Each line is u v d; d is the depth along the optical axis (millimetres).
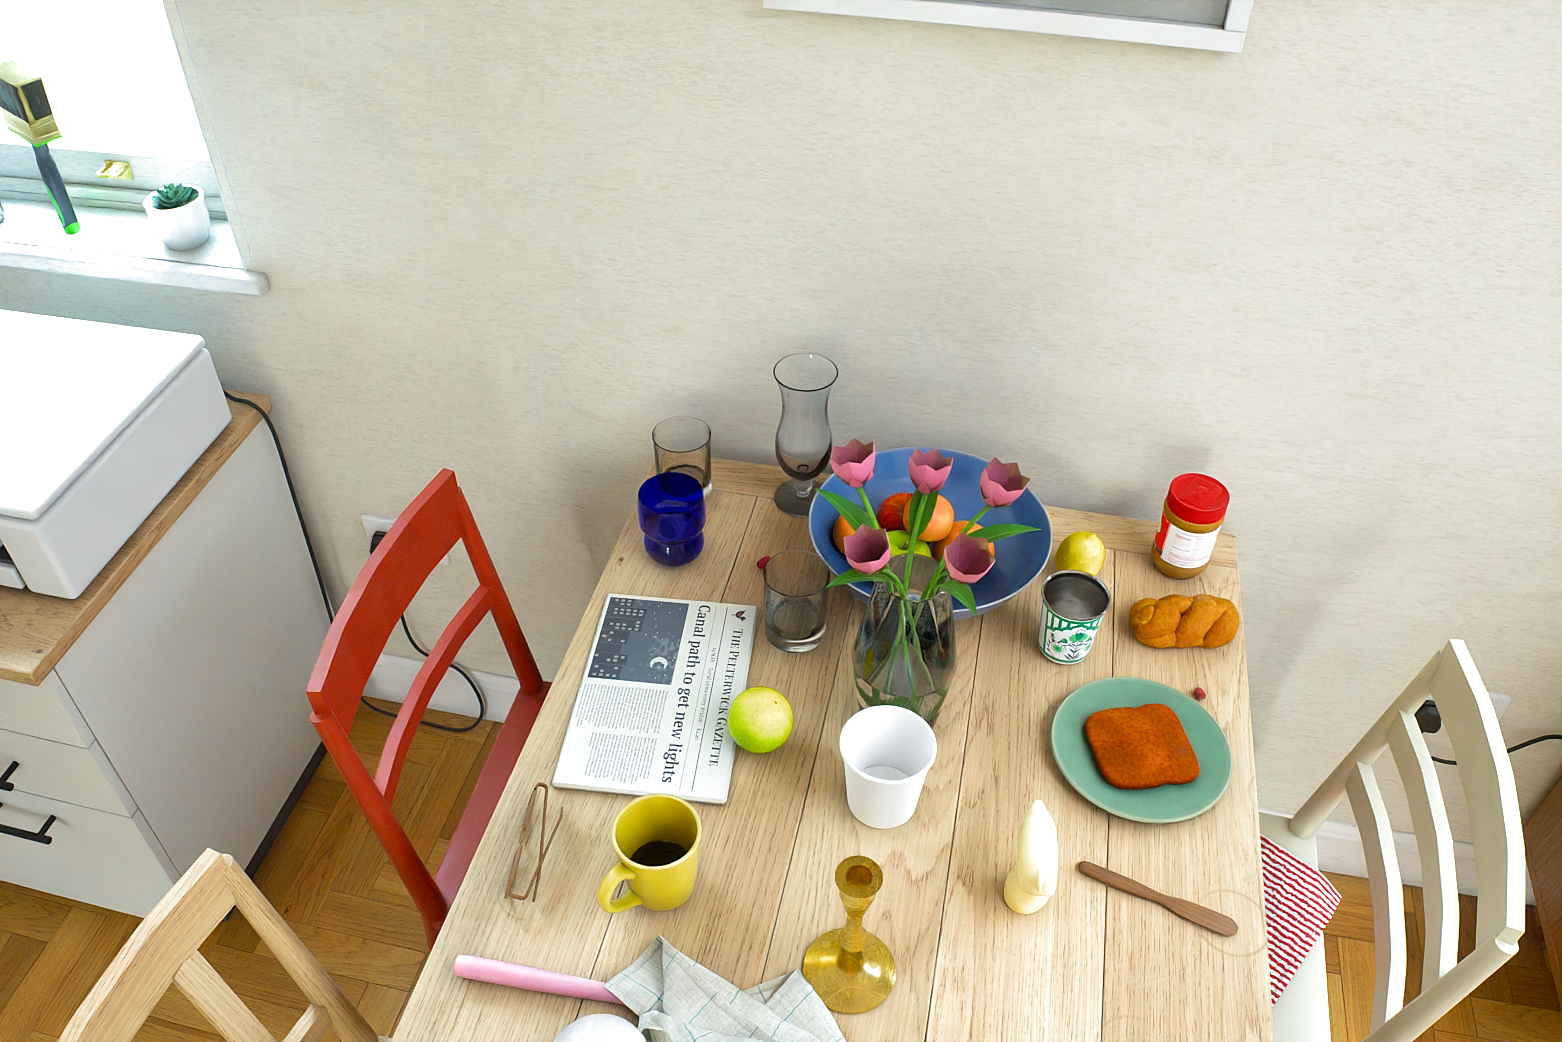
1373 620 1691
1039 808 1172
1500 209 1271
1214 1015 1114
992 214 1411
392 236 1618
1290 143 1278
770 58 1343
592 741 1338
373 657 1398
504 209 1552
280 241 1665
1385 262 1341
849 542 1148
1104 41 1251
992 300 1487
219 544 1789
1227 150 1299
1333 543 1617
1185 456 1577
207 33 1470
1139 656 1444
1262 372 1470
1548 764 1803
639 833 1201
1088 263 1426
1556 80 1172
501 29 1388
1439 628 1674
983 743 1350
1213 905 1200
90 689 1550
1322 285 1377
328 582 2156
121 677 1609
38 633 1473
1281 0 1185
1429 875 1271
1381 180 1281
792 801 1292
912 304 1516
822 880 1222
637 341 1648
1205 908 1193
